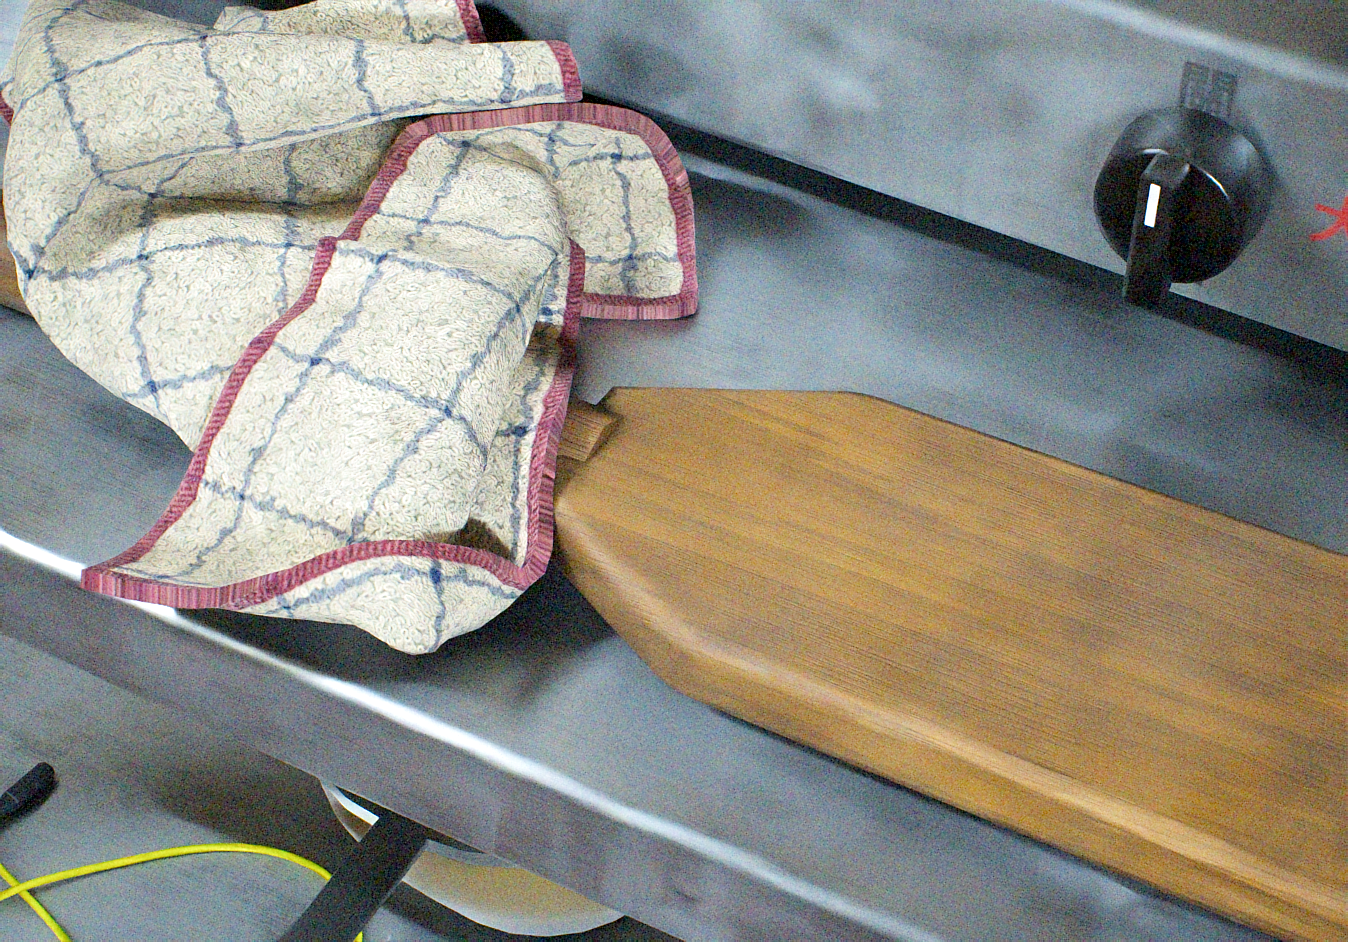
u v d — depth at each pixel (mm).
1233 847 519
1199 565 581
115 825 1150
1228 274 635
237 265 616
